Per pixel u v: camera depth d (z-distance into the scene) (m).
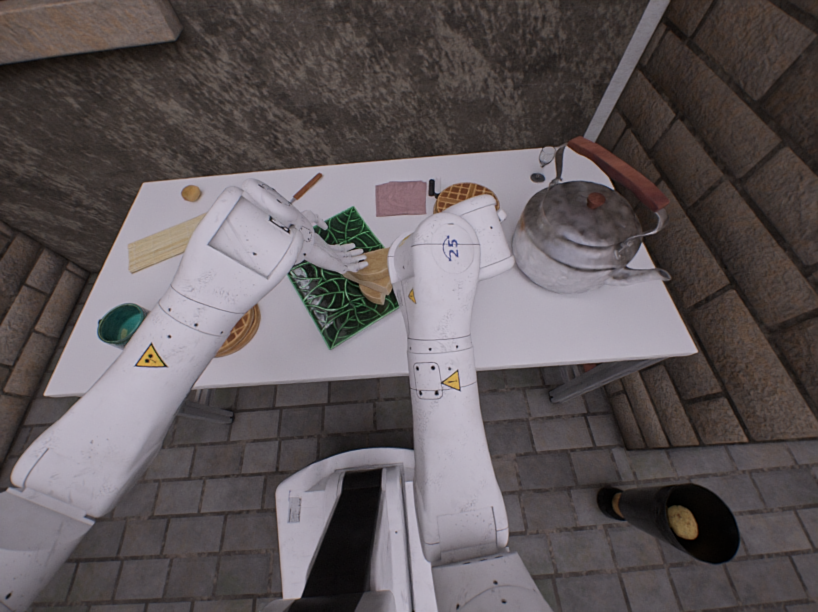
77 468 0.297
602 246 0.604
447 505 0.314
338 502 0.746
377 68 0.957
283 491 0.880
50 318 1.538
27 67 0.878
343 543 0.599
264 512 1.183
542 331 0.701
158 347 0.311
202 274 0.311
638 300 0.723
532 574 1.053
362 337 0.719
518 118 1.132
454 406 0.326
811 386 0.610
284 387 1.401
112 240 1.551
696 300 0.855
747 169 0.697
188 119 1.051
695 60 0.789
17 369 1.387
